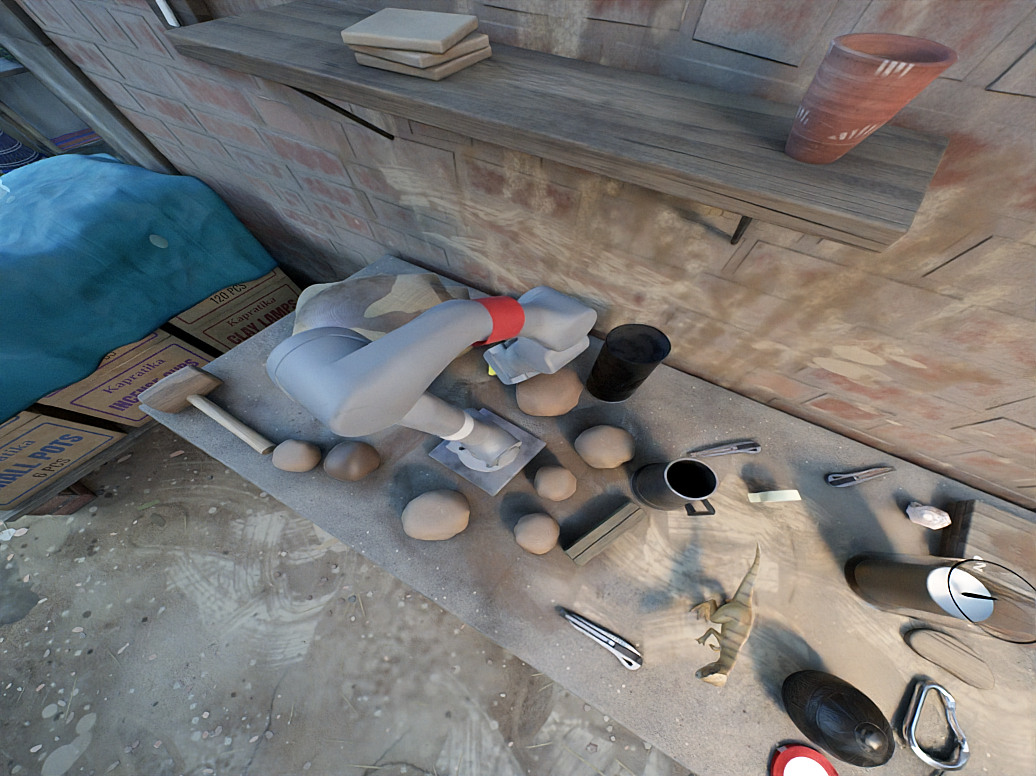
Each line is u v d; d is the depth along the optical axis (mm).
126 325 1055
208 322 1271
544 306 338
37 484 1176
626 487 647
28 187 1018
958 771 462
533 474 656
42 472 1165
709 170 280
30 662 1087
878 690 503
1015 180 321
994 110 294
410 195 739
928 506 600
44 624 1137
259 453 669
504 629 533
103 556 1240
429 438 690
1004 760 468
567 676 506
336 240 1101
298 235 1204
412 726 1025
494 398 738
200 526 1295
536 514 582
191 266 1116
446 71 359
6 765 972
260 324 1431
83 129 1971
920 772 461
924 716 489
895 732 480
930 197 358
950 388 529
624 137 305
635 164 292
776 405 758
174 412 688
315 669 1089
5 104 1652
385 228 901
